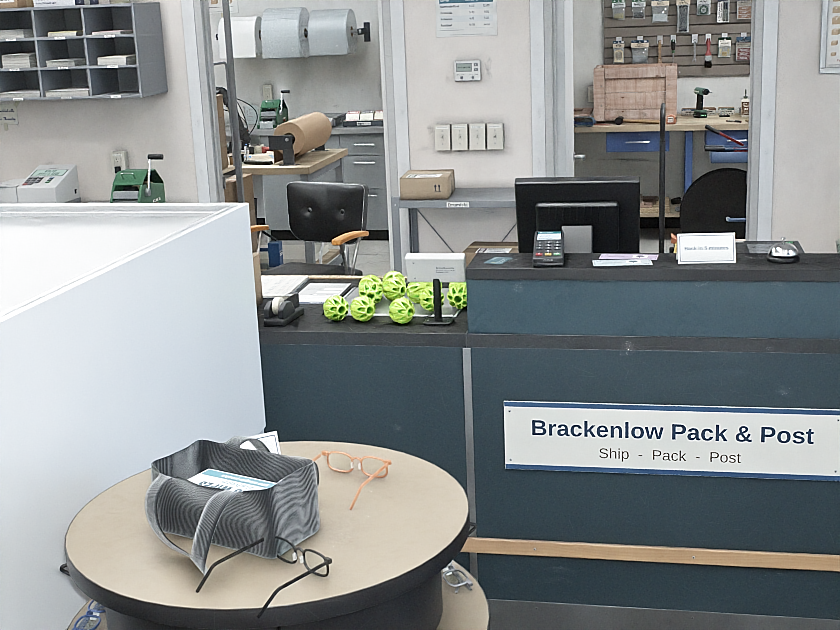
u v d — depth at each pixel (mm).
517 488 3402
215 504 1774
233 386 3051
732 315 3160
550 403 3311
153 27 5658
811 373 3155
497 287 3266
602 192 3470
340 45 9296
